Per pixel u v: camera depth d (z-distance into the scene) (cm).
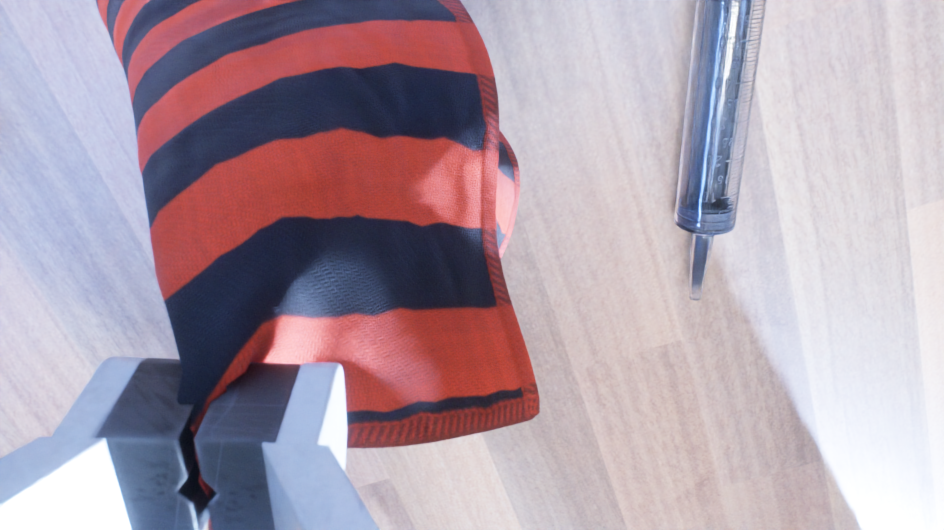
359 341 11.7
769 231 40.4
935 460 47.4
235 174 11.5
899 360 44.2
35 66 35.8
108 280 40.7
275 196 11.3
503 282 14.7
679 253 40.9
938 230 40.6
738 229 40.3
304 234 11.2
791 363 44.1
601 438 46.1
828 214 40.1
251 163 11.6
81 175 38.2
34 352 42.5
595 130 37.8
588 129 37.8
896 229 40.6
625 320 42.6
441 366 12.8
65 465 8.6
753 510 48.8
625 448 46.4
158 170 12.3
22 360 42.7
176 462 9.3
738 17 32.7
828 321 42.9
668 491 48.0
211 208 11.1
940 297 42.4
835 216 40.1
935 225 40.5
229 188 11.3
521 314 42.2
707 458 46.9
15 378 43.2
